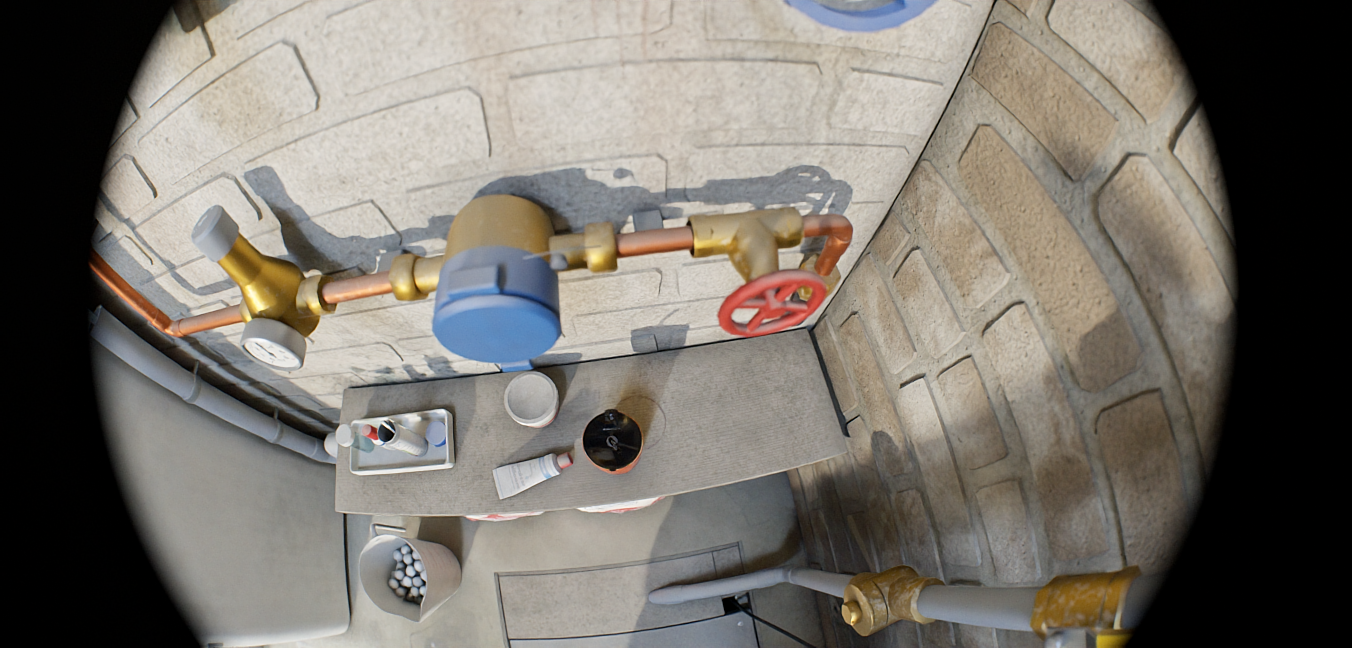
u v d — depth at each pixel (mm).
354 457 454
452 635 572
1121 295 144
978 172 254
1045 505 197
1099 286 159
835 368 549
